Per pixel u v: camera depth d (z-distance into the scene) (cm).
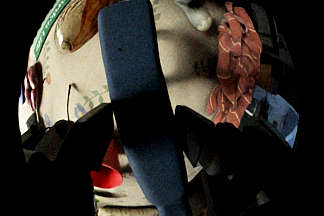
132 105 5.4
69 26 5.5
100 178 16.9
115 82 5.7
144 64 6.2
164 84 6.3
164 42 16.8
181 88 22.8
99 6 7.2
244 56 18.4
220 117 30.2
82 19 6.7
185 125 5.5
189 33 17.1
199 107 28.0
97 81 15.4
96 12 7.7
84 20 7.1
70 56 10.4
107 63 5.3
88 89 15.2
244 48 18.3
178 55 18.7
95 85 15.5
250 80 23.3
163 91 6.0
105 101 17.7
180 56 19.1
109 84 5.7
